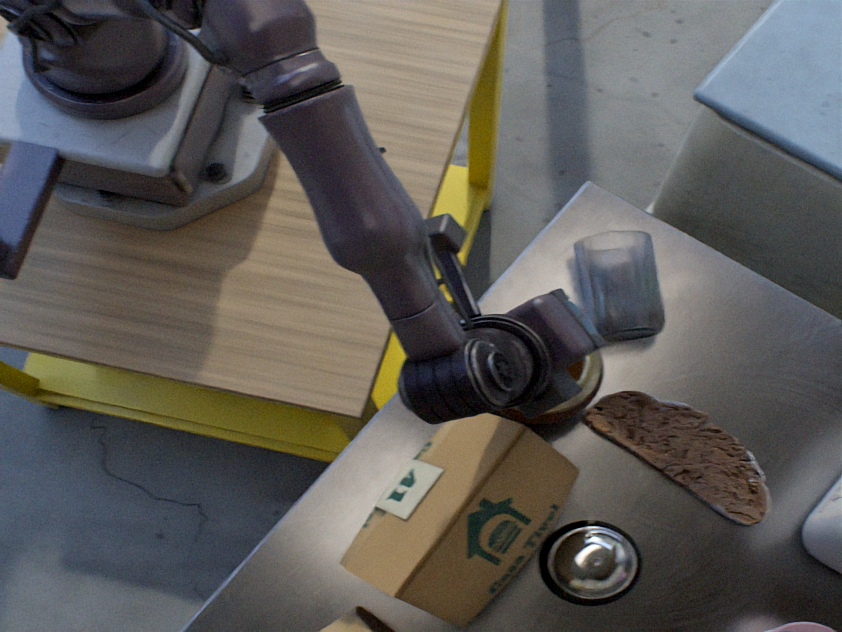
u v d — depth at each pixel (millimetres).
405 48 1283
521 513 968
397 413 1141
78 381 1847
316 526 1117
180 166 1110
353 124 698
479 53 1282
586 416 1122
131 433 1981
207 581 1929
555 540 1104
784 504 1122
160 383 1846
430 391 736
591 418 1122
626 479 1127
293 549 1113
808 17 1253
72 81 1026
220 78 1144
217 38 683
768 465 1130
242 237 1237
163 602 1921
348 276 1228
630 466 1129
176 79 1073
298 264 1231
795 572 1108
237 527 1948
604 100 2111
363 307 1221
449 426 1010
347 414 1197
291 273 1229
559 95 2113
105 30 999
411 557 916
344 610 1100
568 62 2127
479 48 1283
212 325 1217
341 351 1211
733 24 2143
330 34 1287
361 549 961
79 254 1233
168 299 1223
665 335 1157
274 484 1963
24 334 1215
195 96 1091
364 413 1215
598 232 1180
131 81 1044
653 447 1121
